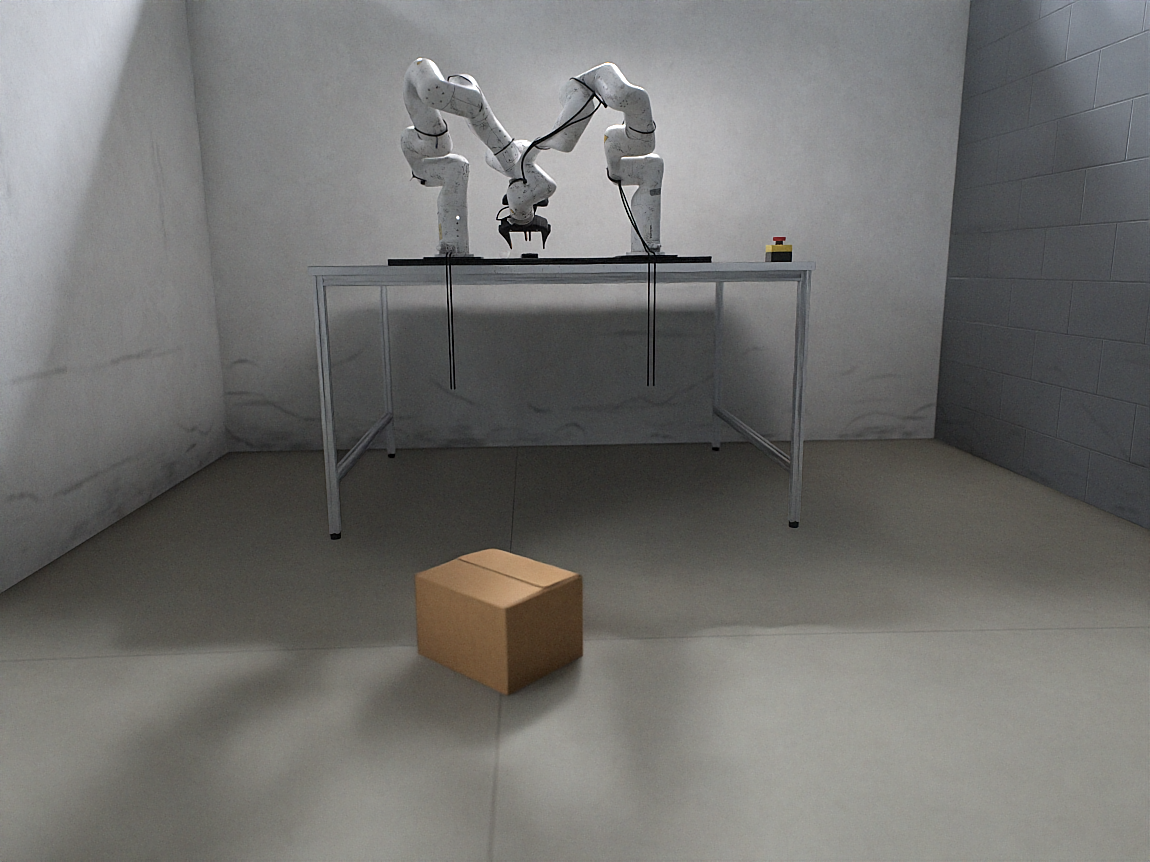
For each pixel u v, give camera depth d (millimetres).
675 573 2470
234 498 3316
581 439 4219
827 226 4076
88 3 2940
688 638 2045
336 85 3852
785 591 2331
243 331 4040
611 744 1602
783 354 4185
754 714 1704
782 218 4059
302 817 1406
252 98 3846
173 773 1534
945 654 1959
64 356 2723
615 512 3077
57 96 2728
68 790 1493
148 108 3365
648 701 1756
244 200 3928
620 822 1382
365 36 3819
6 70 2473
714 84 3928
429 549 2699
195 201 3803
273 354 4067
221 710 1744
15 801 1467
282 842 1347
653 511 3085
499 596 1803
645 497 3269
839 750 1580
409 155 2611
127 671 1919
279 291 4013
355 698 1782
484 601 1786
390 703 1759
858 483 3447
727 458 3902
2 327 2416
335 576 2476
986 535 2792
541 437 4207
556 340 4118
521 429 4194
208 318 3919
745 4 3869
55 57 2725
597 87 2498
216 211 3931
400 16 3810
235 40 3798
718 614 2183
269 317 4033
